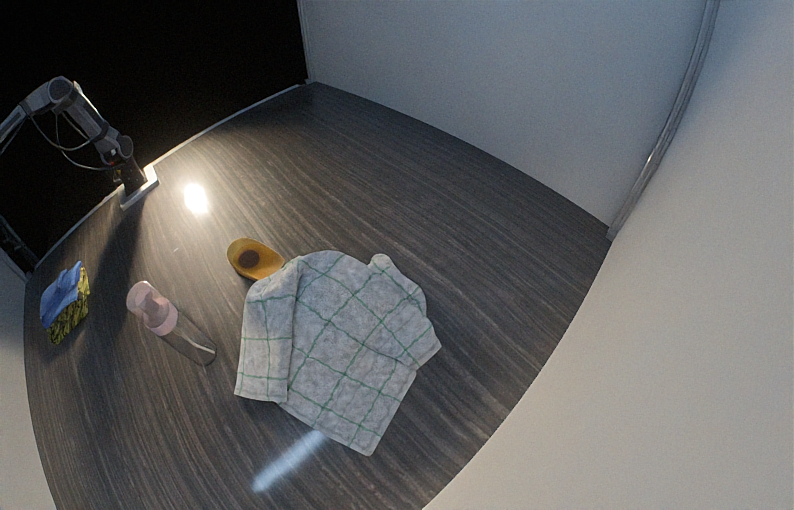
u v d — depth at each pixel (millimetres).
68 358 388
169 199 647
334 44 812
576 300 463
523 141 608
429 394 390
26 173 1678
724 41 125
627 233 400
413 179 642
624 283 252
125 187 668
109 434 319
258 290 417
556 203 599
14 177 1389
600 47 358
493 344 429
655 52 288
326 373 386
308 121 811
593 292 413
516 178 645
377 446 350
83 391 354
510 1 412
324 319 395
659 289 148
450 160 681
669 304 121
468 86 617
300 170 674
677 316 104
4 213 1126
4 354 288
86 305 461
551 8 371
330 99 894
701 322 78
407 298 458
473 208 589
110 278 508
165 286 496
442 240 544
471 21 498
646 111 366
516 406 364
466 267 509
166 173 718
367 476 326
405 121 790
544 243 536
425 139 734
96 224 618
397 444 352
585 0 317
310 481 320
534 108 538
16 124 225
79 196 2217
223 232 571
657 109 347
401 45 661
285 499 303
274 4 1477
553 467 123
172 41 3019
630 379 116
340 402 377
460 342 433
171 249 550
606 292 316
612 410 112
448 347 429
